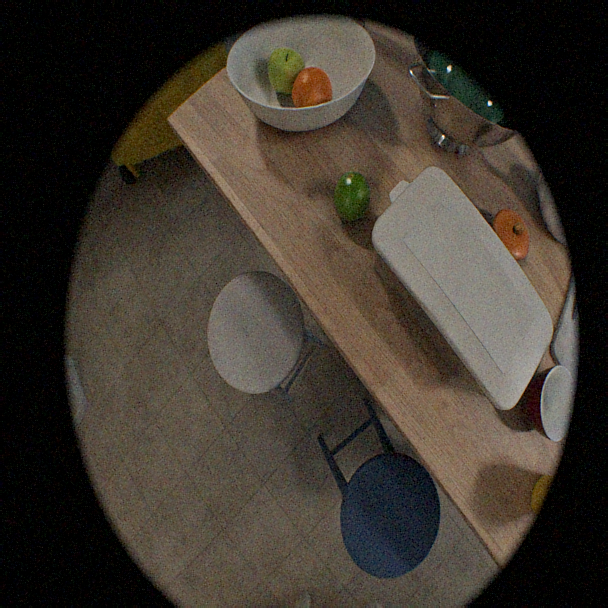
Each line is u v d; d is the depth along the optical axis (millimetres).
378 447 1225
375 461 609
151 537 1173
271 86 415
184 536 1177
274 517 1190
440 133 392
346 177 335
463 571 1138
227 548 1171
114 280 1344
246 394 1262
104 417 1251
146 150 1172
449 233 300
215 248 1355
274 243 385
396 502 599
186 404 1258
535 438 345
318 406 1251
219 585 1146
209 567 1158
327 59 408
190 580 1147
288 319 653
